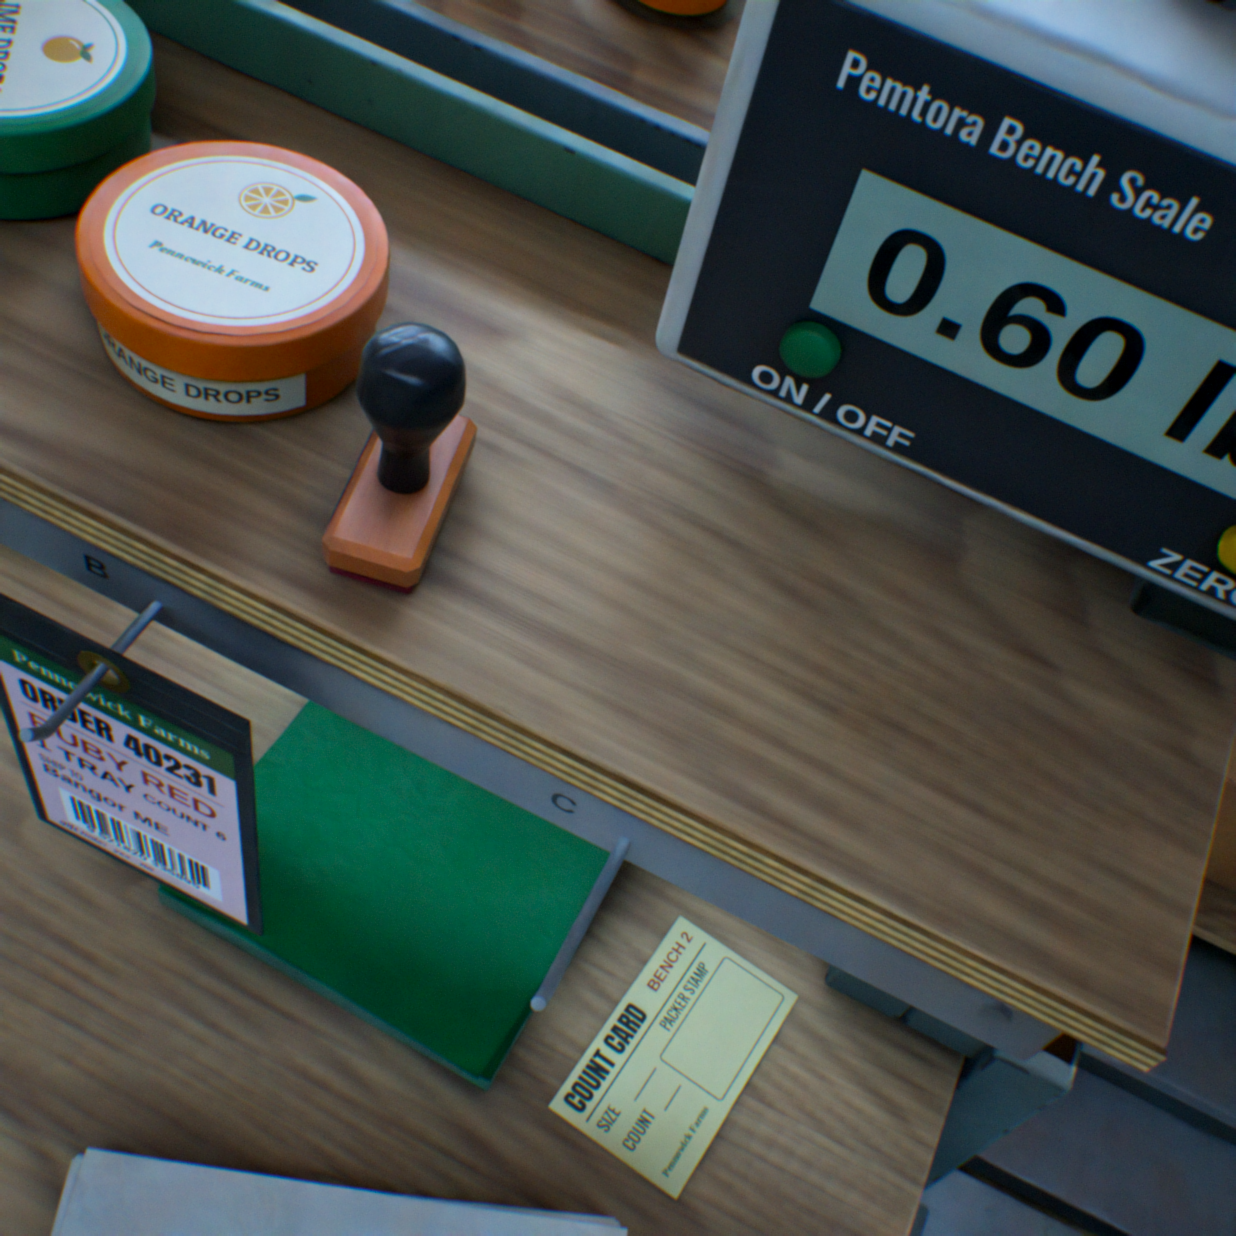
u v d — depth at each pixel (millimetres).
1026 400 411
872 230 392
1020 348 399
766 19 363
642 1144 705
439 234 531
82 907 726
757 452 496
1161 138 341
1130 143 345
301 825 751
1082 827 430
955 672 456
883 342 419
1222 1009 1097
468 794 779
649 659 438
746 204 404
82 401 457
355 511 428
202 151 474
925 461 445
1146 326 377
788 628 454
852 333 421
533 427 484
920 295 400
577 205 540
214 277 442
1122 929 413
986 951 401
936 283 395
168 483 444
